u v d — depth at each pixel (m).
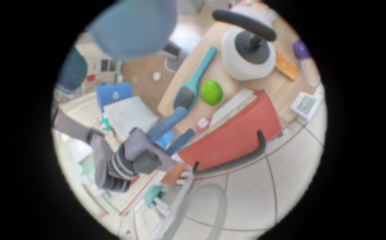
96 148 0.132
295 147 0.075
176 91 0.247
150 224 0.148
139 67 1.253
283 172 0.073
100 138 0.174
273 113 0.068
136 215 0.259
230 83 0.175
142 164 0.085
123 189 0.084
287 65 0.068
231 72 0.117
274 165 0.110
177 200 0.198
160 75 1.149
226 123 0.108
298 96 0.080
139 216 0.239
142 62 1.176
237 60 0.074
